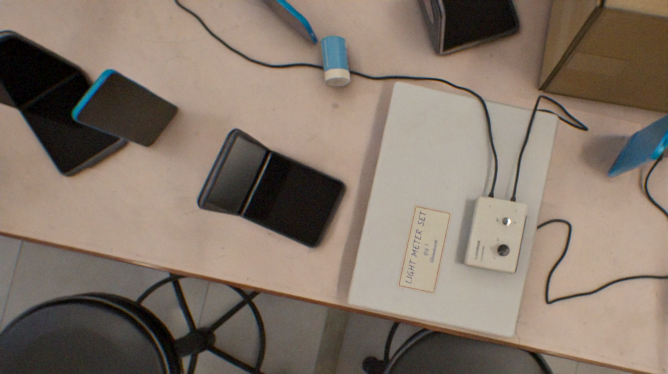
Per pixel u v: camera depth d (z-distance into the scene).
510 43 0.706
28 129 0.692
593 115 0.705
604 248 0.699
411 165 0.637
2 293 1.550
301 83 0.700
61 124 0.683
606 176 0.702
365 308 0.691
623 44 0.525
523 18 0.708
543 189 0.638
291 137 0.697
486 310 0.632
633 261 0.699
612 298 0.696
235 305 1.470
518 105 0.703
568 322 0.694
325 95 0.700
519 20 0.707
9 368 0.936
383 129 0.699
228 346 1.555
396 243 0.633
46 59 0.634
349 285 0.692
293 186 0.685
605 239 0.699
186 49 0.699
